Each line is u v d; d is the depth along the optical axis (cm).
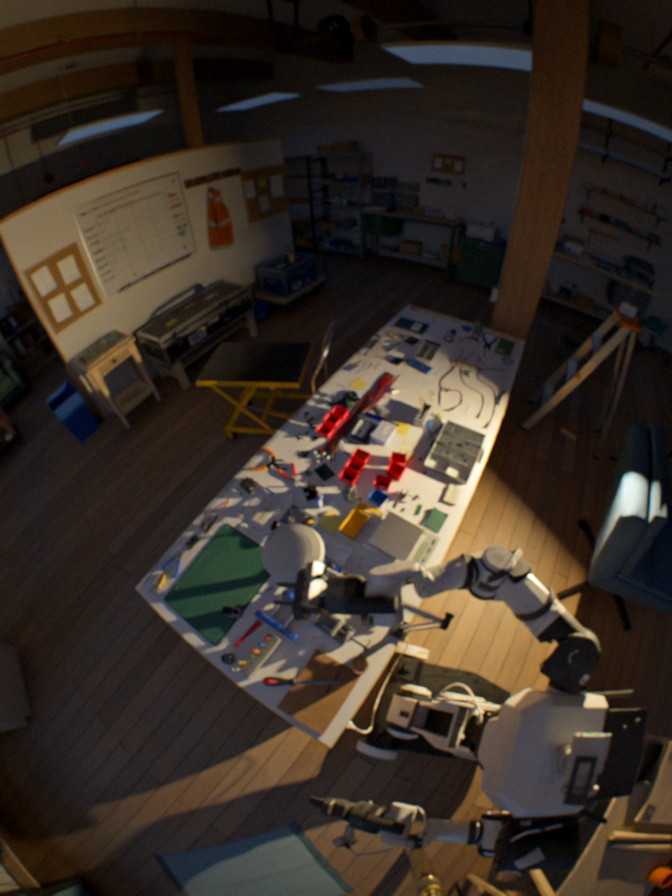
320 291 416.8
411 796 97.1
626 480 109.4
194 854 66.4
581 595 157.4
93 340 234.7
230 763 109.1
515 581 61.1
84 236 182.6
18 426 278.7
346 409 156.7
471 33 174.3
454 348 193.2
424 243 460.0
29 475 231.0
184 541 117.3
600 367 301.9
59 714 108.7
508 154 295.1
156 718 121.0
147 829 72.0
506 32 150.0
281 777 105.8
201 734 118.4
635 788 40.9
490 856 30.4
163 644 150.4
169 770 101.4
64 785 76.1
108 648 144.3
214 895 47.0
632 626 137.2
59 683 122.5
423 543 110.4
